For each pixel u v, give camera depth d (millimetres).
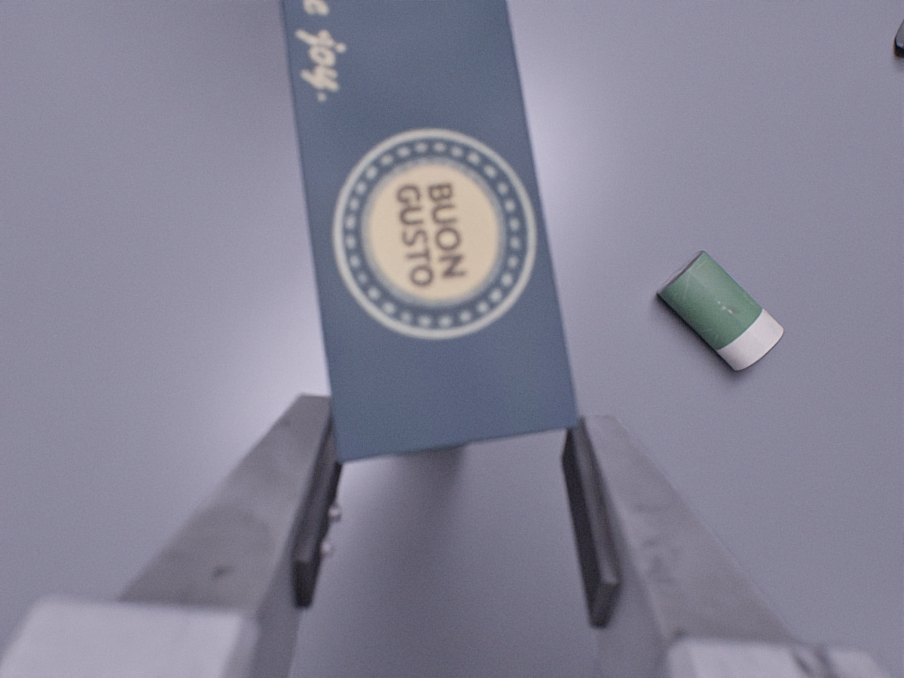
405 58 101
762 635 65
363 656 270
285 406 280
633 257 299
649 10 315
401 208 98
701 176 306
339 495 277
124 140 290
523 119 101
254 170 292
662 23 315
